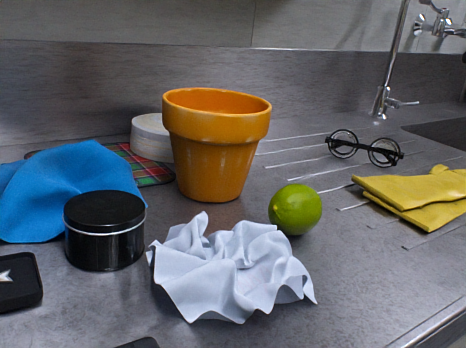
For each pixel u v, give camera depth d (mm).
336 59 1053
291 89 998
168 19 770
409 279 460
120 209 424
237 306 351
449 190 667
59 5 656
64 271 407
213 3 812
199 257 418
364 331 378
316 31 997
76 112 718
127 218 410
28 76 654
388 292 434
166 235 486
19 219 448
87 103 724
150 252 431
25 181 453
